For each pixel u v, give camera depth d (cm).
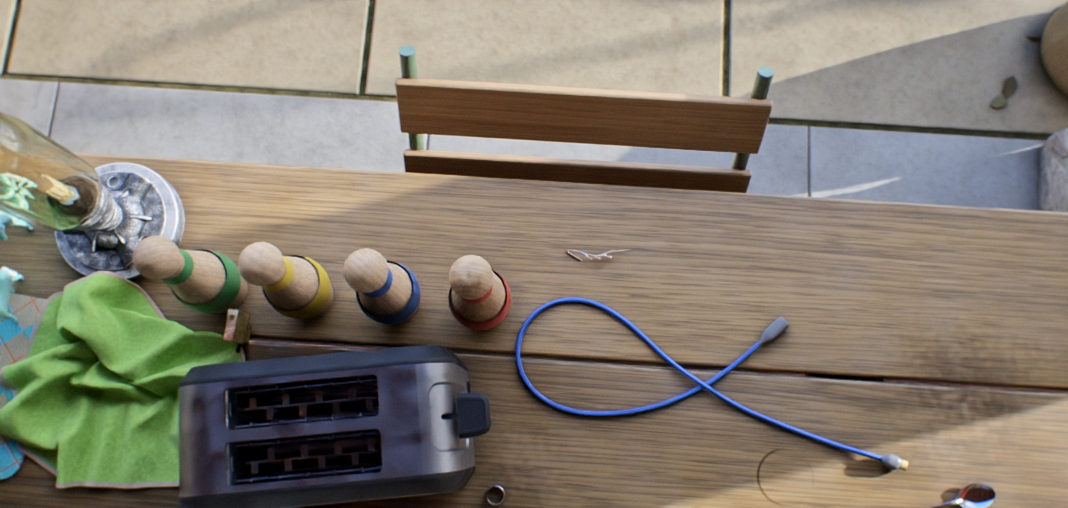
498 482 101.0
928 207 107.6
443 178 108.6
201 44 194.5
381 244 106.9
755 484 100.8
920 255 106.3
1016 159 188.1
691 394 102.6
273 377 85.9
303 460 98.6
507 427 102.3
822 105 190.8
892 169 187.7
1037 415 102.3
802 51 193.5
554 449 101.7
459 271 83.6
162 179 106.2
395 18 195.5
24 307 105.0
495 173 113.2
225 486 83.8
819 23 194.9
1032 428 102.0
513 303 105.3
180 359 103.6
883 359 103.7
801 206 107.7
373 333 104.6
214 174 108.9
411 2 196.3
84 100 191.7
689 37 194.3
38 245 107.1
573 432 102.1
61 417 102.2
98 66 193.5
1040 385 103.1
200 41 194.7
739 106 102.7
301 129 190.2
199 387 85.8
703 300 105.3
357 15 196.0
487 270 84.6
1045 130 189.3
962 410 102.5
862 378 105.7
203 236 107.2
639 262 106.3
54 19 195.9
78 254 103.8
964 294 105.3
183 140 189.7
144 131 190.2
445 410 86.8
